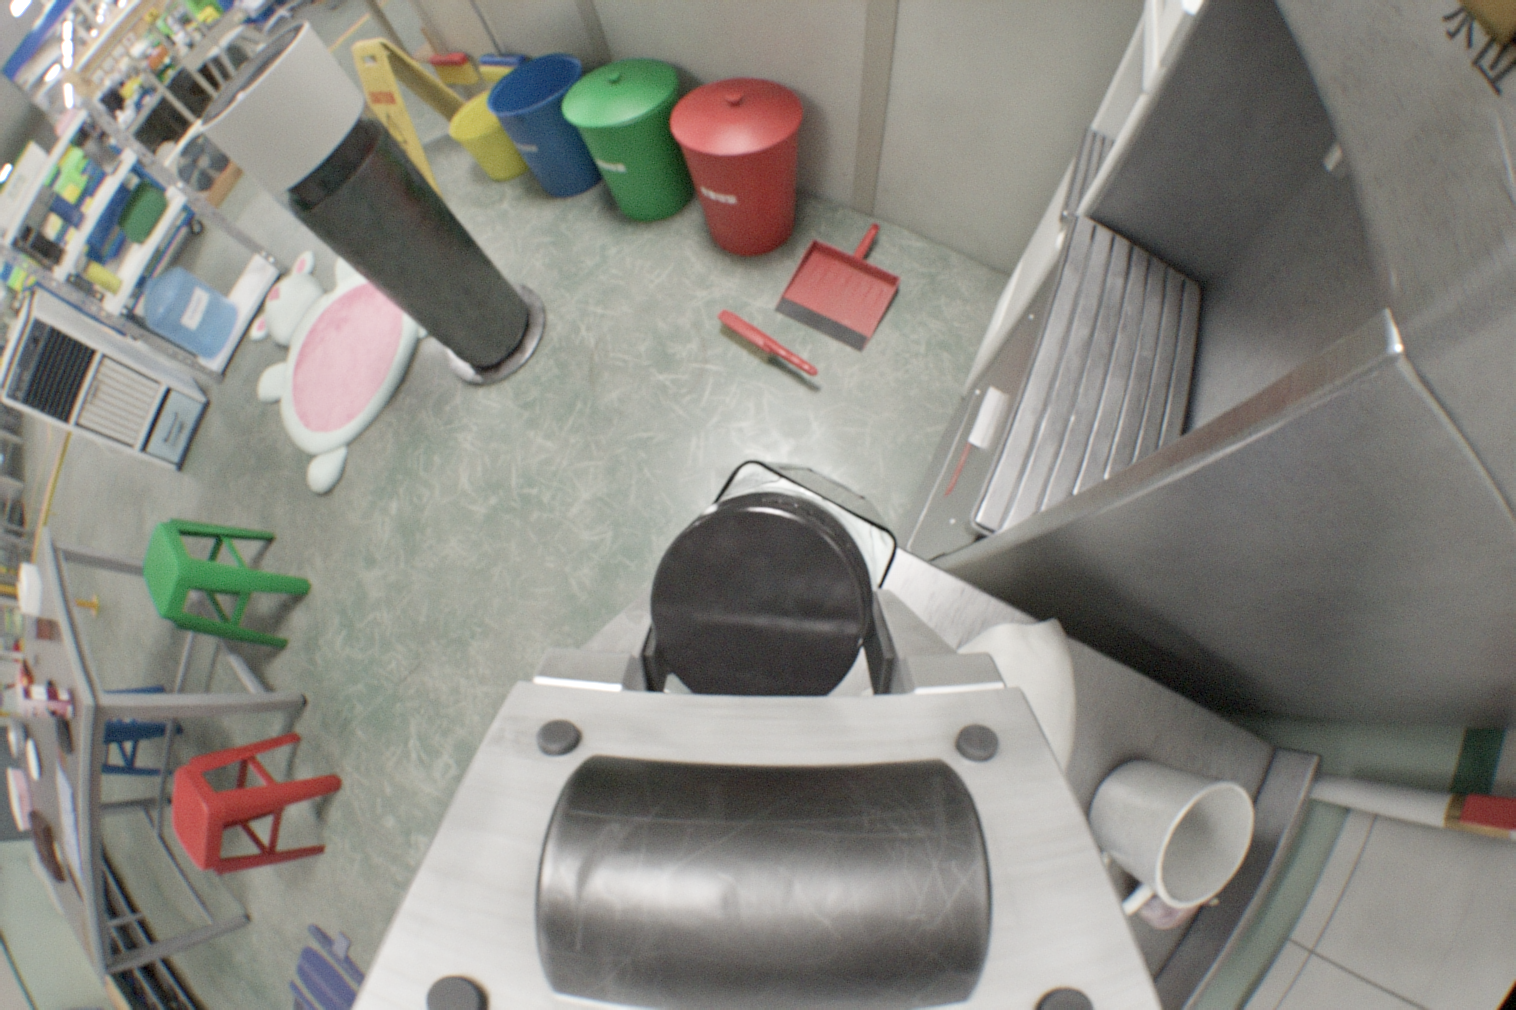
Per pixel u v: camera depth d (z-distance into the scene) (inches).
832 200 53.47
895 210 49.99
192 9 115.32
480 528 48.50
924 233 50.84
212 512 53.97
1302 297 9.80
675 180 50.40
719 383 49.50
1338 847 6.75
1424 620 3.67
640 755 2.60
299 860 41.01
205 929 30.48
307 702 45.85
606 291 53.46
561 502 48.26
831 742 2.67
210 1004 32.90
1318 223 9.05
